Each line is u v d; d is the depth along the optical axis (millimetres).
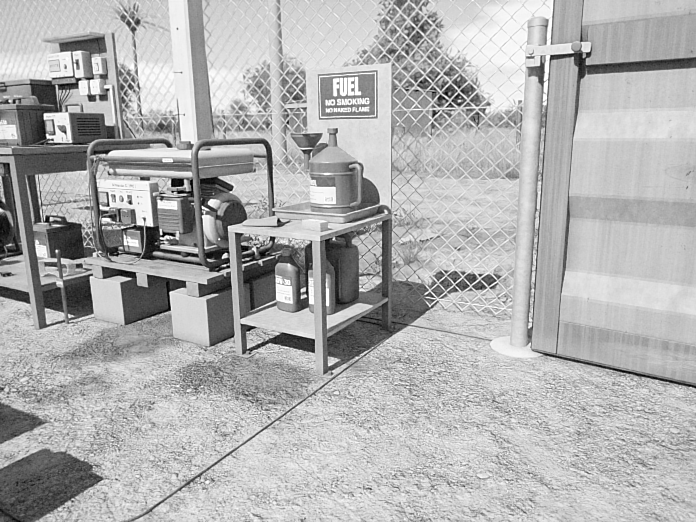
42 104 2409
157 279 2149
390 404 1577
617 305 1713
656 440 1381
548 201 1769
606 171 1658
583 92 1685
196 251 2080
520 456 1321
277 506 1156
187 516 1129
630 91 1612
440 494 1188
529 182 1813
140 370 1822
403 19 41287
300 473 1266
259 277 2246
